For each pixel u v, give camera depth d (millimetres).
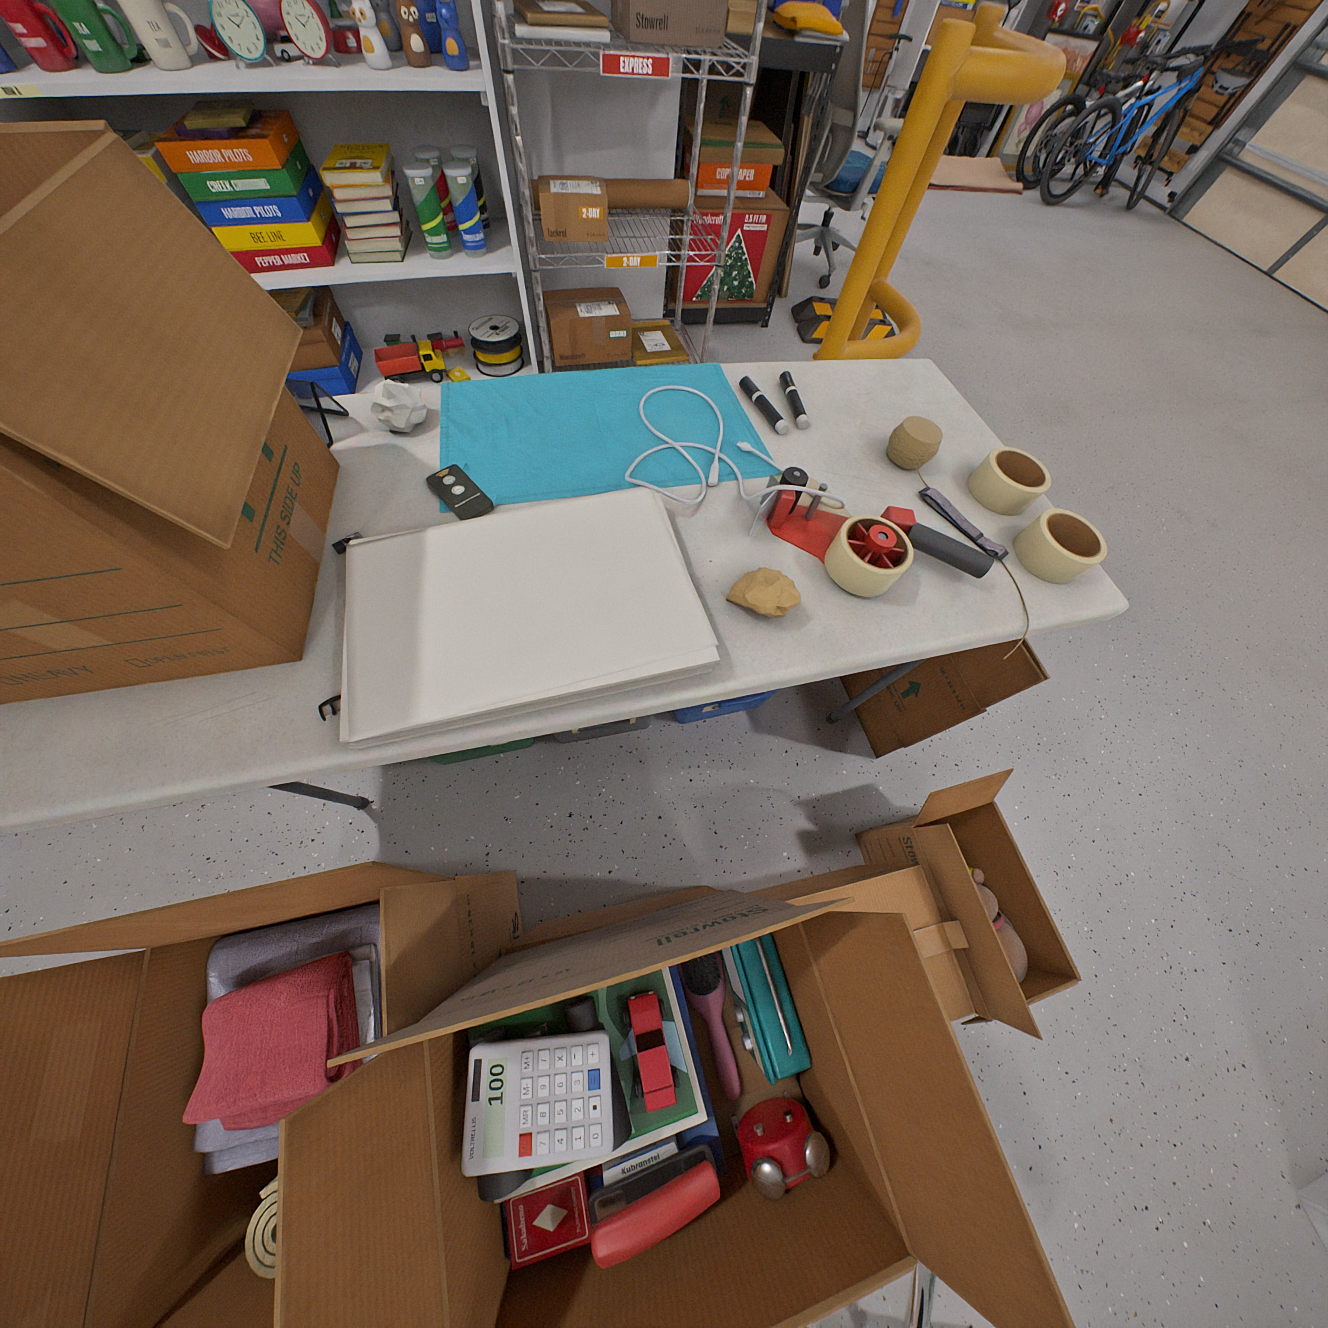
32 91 793
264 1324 445
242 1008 568
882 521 516
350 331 1573
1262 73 3183
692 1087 474
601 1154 377
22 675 366
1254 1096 906
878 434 678
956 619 528
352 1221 273
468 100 1175
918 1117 333
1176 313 2806
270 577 409
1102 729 1303
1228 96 3379
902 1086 346
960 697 822
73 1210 433
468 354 1710
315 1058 541
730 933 377
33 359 215
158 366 277
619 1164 451
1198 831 1178
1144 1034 950
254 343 358
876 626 514
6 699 392
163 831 994
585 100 1239
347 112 1140
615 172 1406
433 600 446
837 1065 430
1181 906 1084
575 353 1615
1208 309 2903
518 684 413
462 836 1049
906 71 3671
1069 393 2171
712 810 1121
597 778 1136
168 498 265
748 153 1675
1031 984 812
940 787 1187
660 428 640
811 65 1375
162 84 831
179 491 273
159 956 583
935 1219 323
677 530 555
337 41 973
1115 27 3576
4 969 848
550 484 574
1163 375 2371
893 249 1600
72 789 371
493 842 1049
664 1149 460
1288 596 1639
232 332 339
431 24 983
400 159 1249
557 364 1636
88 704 405
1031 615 541
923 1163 330
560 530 497
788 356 2078
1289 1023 975
